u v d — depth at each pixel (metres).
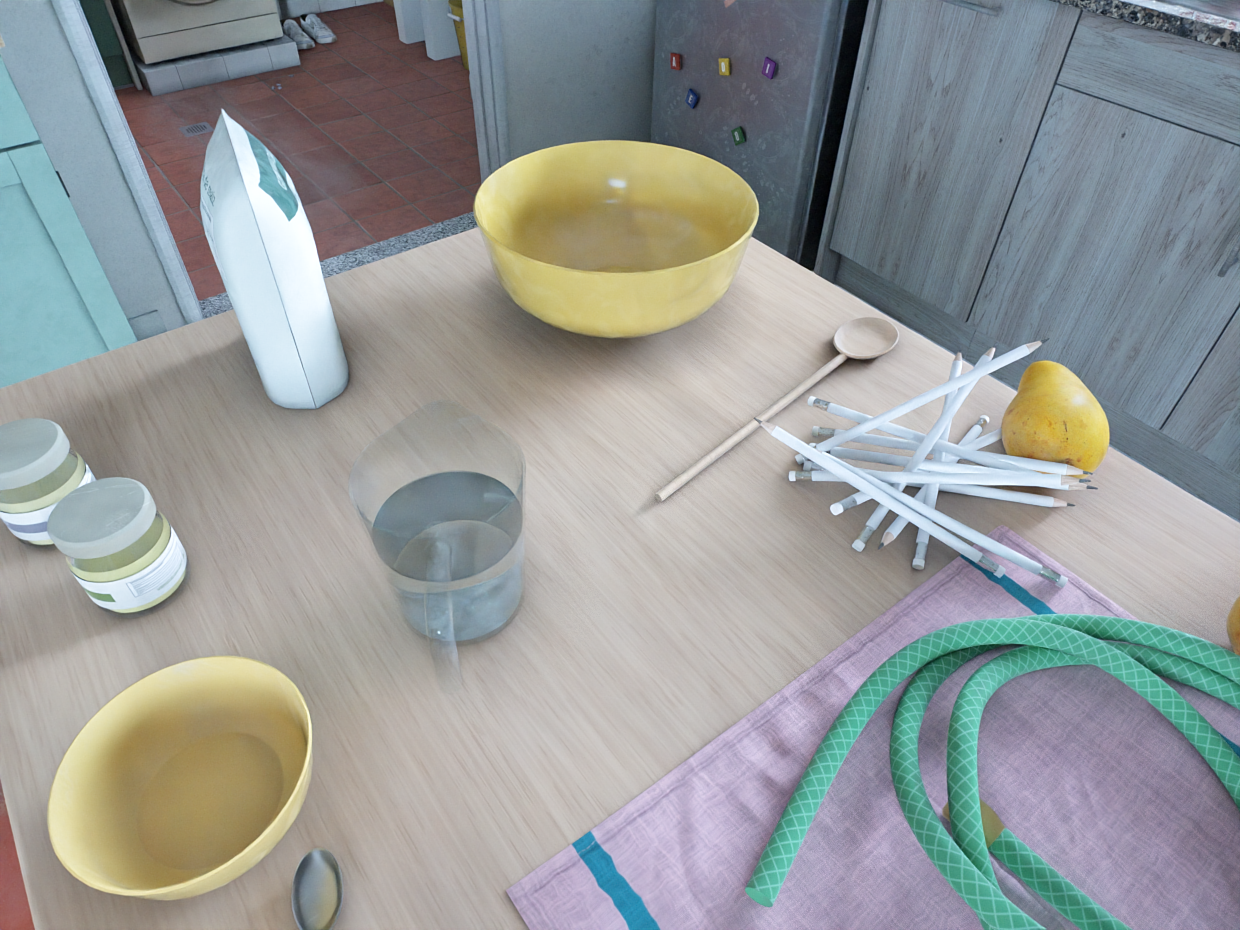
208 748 0.437
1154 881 0.397
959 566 0.537
